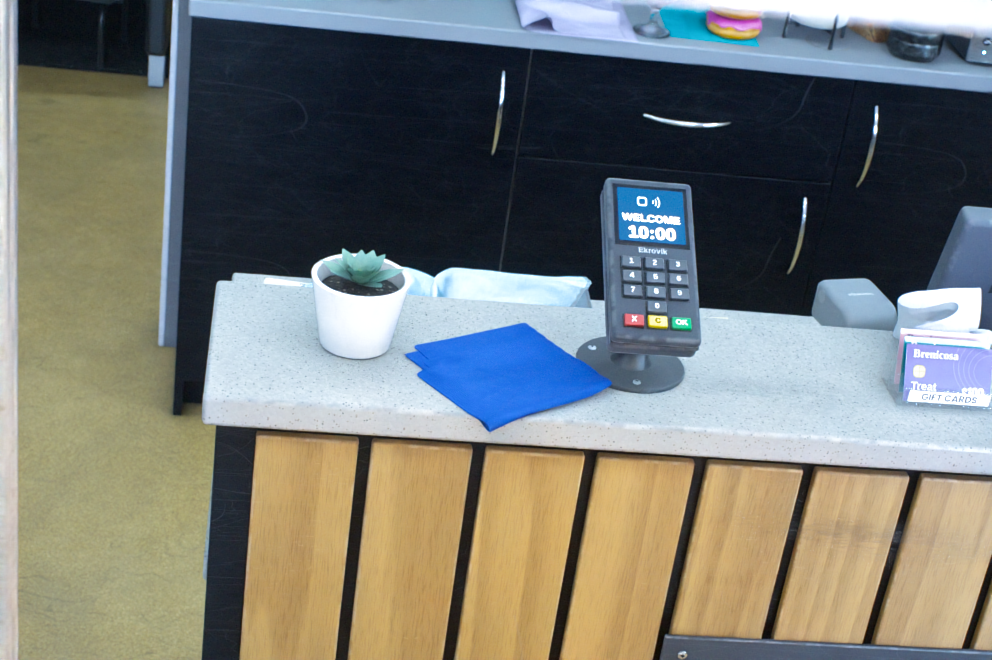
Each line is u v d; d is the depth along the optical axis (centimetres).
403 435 155.7
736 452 159.6
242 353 159.4
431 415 155.0
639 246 160.5
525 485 161.1
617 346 157.1
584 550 165.2
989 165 333.7
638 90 320.1
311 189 324.0
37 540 306.1
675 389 164.0
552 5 320.8
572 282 197.5
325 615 166.3
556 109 320.5
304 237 328.6
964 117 328.4
